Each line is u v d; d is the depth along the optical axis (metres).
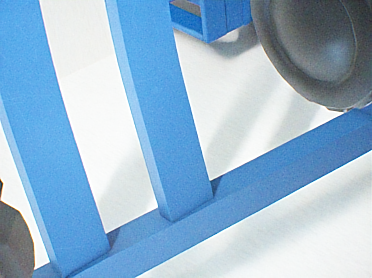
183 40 1.491
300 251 0.992
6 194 1.164
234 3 1.306
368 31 0.135
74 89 1.391
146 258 0.787
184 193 0.794
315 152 0.862
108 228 1.073
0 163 1.232
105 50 1.467
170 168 0.779
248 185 0.826
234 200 0.823
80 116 1.316
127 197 1.124
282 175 0.847
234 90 1.323
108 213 1.099
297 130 1.207
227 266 0.986
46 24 1.375
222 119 1.256
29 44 0.675
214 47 1.454
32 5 0.663
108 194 1.134
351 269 0.956
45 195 0.720
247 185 0.826
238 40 1.465
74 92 1.383
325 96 0.149
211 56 1.428
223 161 1.165
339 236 1.006
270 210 1.063
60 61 1.416
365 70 0.139
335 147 0.875
